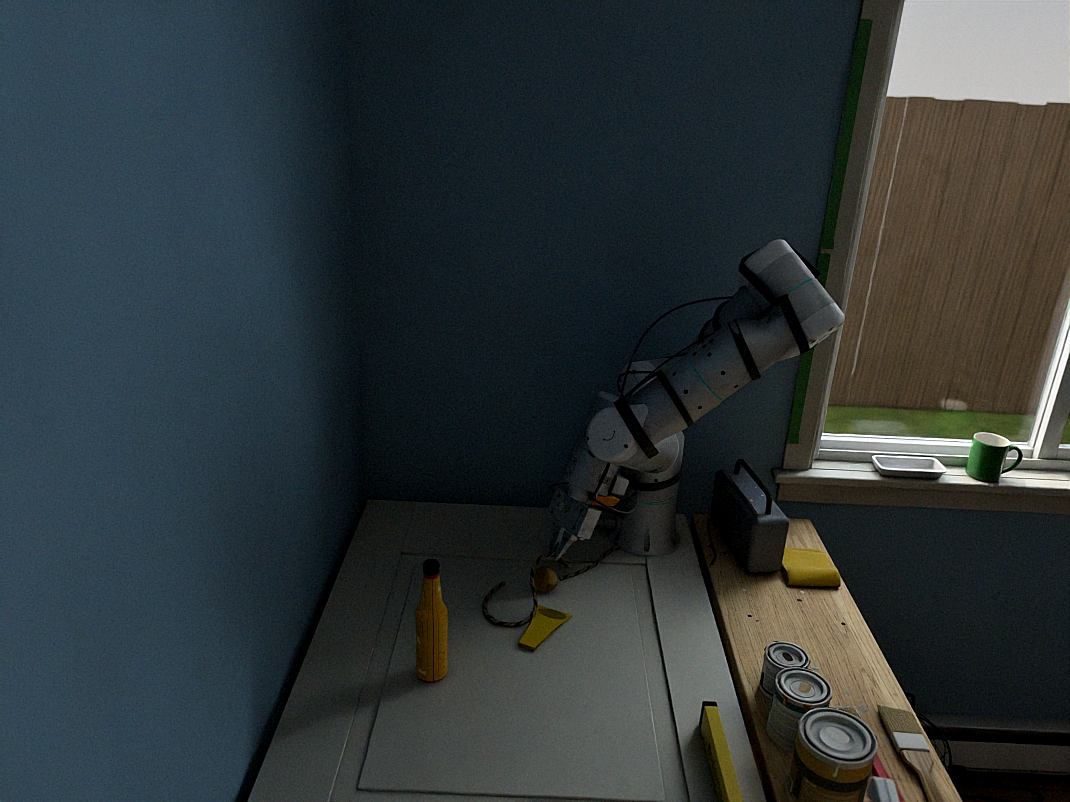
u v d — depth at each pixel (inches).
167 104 36.28
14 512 26.82
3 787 26.91
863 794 48.32
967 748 90.94
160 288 36.43
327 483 68.08
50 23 27.54
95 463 31.67
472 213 72.52
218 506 44.42
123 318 33.30
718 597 68.49
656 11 66.29
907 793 51.06
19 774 27.75
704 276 74.30
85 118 29.89
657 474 71.40
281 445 55.09
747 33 66.79
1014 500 81.74
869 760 46.97
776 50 67.23
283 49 51.72
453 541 74.61
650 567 72.22
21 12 26.01
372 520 77.24
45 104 27.47
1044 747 90.72
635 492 70.75
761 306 58.40
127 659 34.97
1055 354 80.99
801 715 52.50
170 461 38.25
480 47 67.49
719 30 66.74
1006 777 93.64
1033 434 83.95
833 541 84.35
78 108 29.41
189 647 41.42
